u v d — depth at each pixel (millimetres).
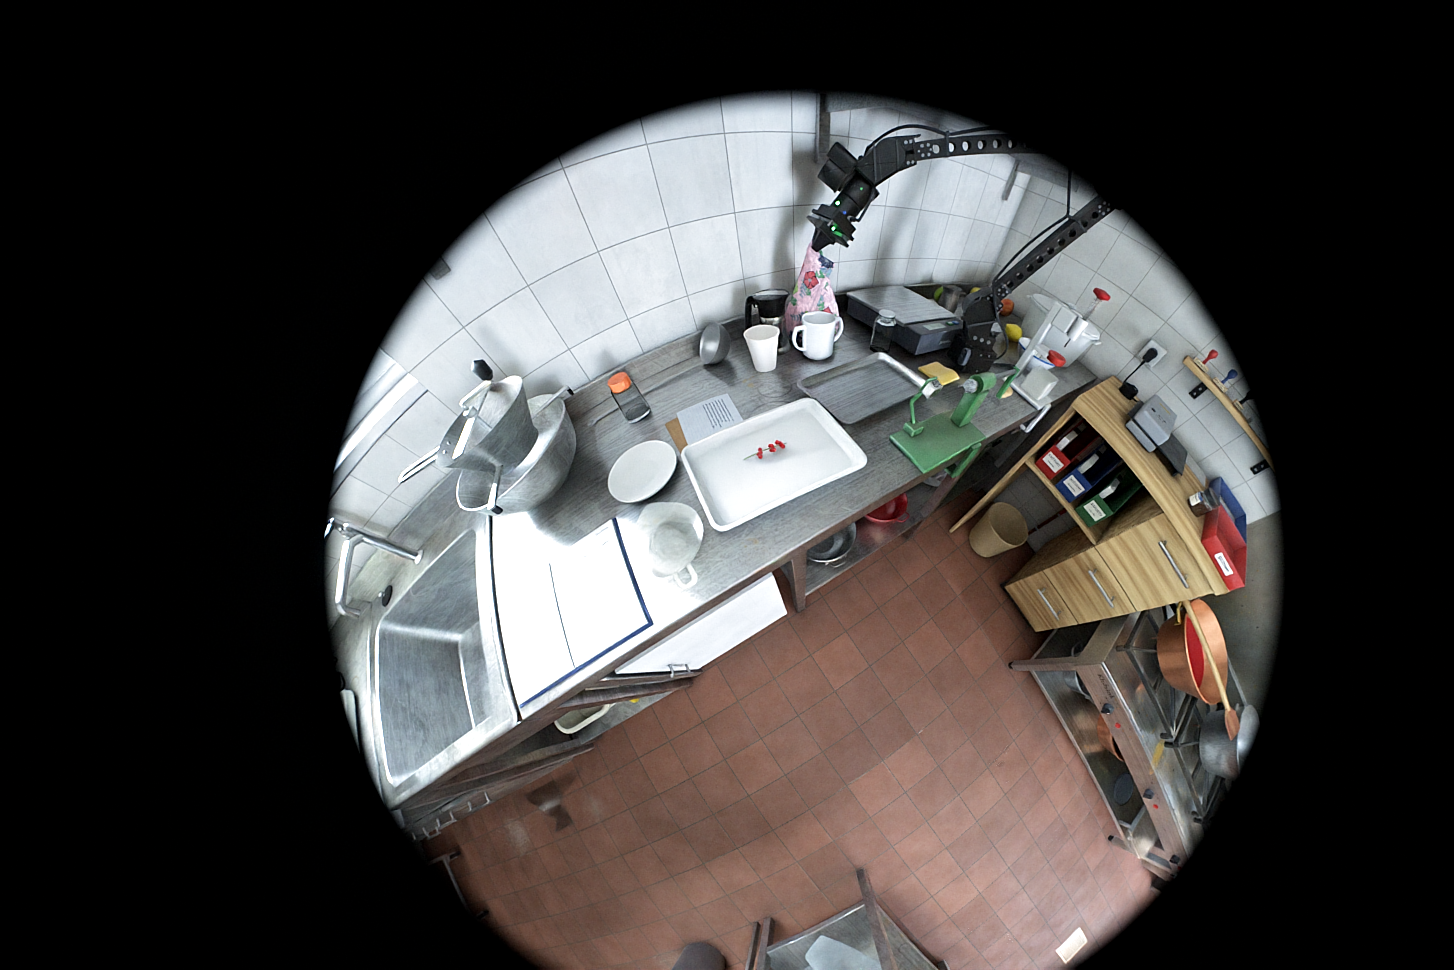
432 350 218
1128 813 729
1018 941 652
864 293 596
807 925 776
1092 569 743
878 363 569
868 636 1242
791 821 966
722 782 1020
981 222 515
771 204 350
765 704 1141
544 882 742
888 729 1103
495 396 319
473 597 556
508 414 276
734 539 414
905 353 597
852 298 596
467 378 299
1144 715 575
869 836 938
